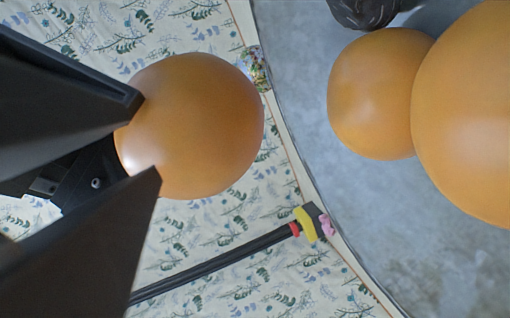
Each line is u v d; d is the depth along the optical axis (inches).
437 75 2.23
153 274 26.51
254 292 22.18
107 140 6.18
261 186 26.39
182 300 24.28
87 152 6.10
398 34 3.83
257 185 26.26
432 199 5.57
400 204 6.25
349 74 4.12
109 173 5.81
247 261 26.57
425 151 2.57
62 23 18.12
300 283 21.22
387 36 3.88
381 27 4.45
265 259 25.84
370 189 6.96
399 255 5.66
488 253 4.20
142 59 20.50
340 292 18.76
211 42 21.43
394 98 3.72
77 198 5.60
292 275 22.44
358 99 4.05
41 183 5.59
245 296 22.10
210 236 26.71
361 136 4.37
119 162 5.91
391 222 6.24
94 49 19.28
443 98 2.15
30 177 5.02
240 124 3.61
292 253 25.15
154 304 24.99
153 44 20.36
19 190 4.88
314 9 6.12
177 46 20.88
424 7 4.49
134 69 20.57
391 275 5.51
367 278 17.39
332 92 4.60
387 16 4.17
